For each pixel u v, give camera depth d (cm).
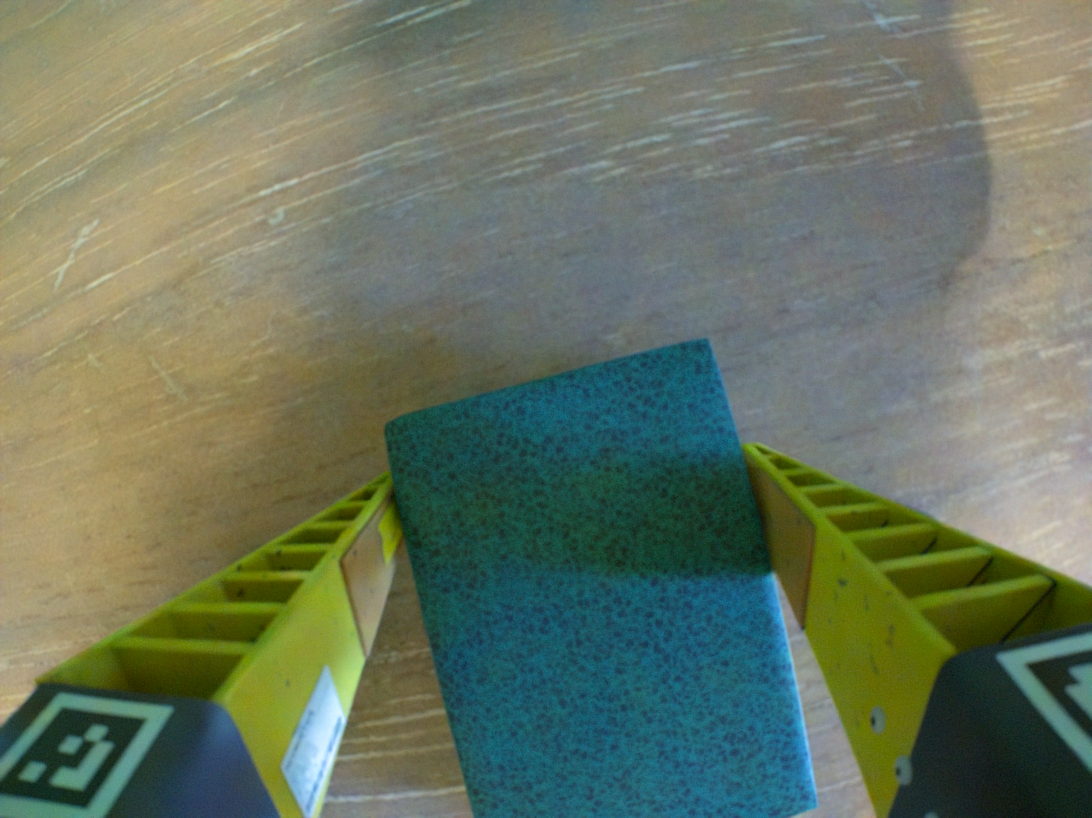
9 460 19.3
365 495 13.7
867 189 15.5
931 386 14.6
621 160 16.8
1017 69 15.1
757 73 16.5
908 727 6.5
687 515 12.2
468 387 16.6
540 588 12.4
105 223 19.7
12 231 20.8
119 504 18.1
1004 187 14.8
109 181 20.0
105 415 18.6
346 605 10.5
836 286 15.4
